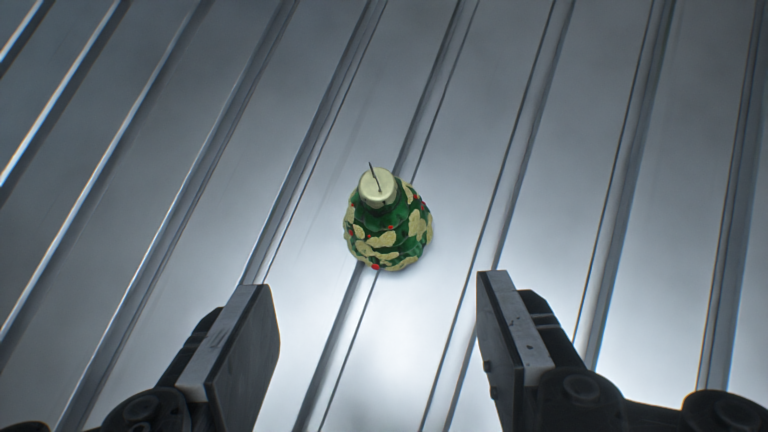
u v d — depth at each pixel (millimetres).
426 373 178
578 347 187
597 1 226
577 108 208
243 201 208
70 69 241
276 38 251
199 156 218
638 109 219
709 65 210
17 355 194
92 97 234
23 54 247
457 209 198
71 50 245
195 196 224
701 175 194
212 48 237
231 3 246
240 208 207
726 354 172
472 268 191
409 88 219
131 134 232
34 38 250
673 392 168
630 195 194
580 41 220
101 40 251
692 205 190
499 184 213
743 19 216
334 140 214
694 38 215
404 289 189
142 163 219
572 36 221
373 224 151
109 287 200
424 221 172
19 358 193
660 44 220
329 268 194
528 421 74
